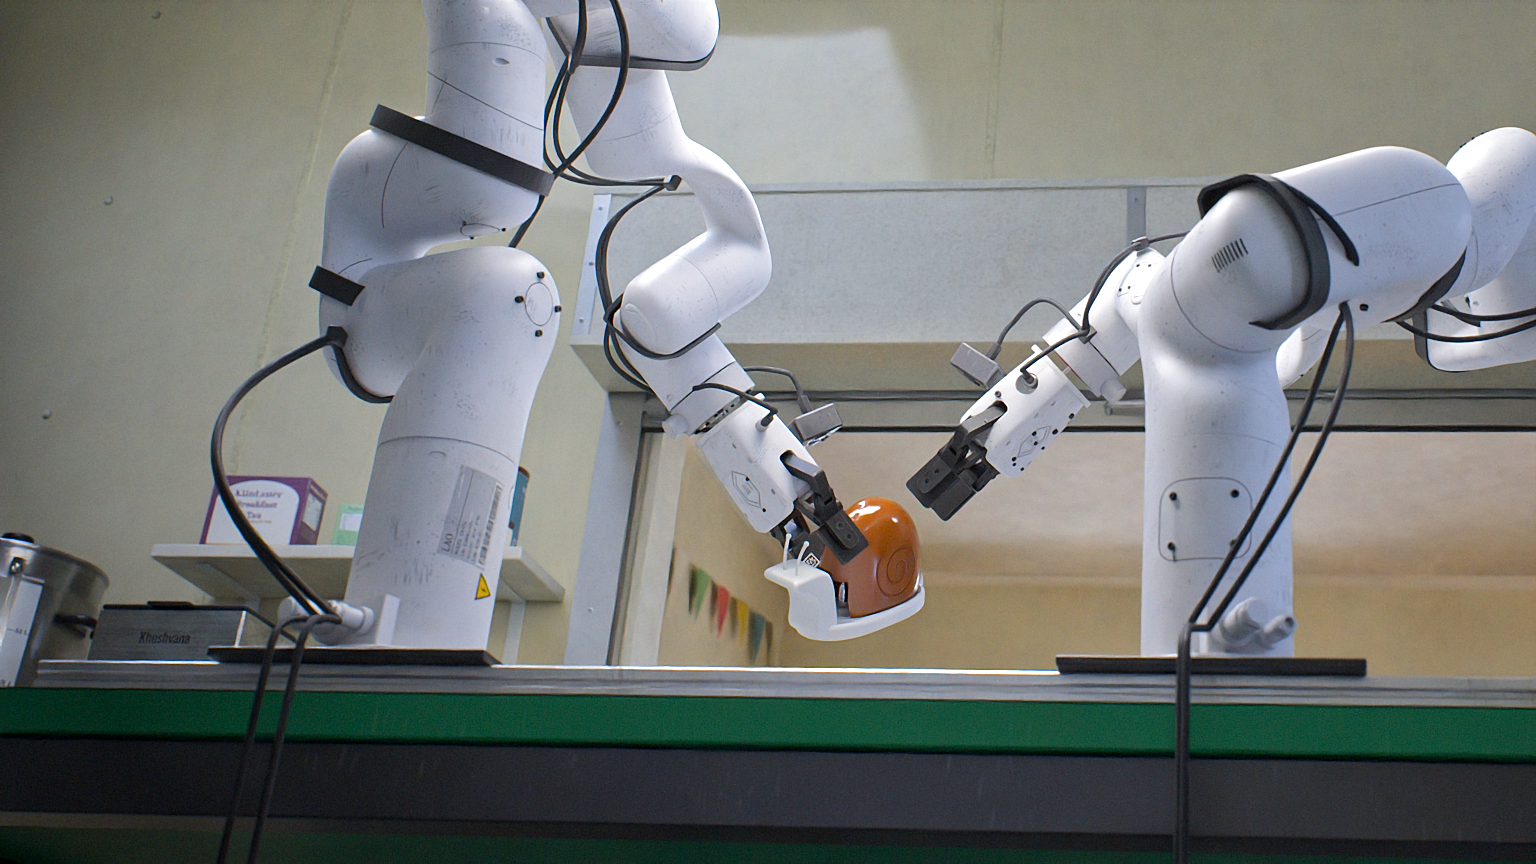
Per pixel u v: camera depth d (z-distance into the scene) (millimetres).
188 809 1214
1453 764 1134
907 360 3022
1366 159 1329
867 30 3536
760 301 3028
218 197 3527
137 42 3713
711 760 1188
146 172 3570
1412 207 1314
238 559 2979
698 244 1790
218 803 1213
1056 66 3454
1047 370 1818
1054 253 3009
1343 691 1167
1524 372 2956
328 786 1210
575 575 3110
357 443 3264
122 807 1220
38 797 1229
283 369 3346
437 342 1379
